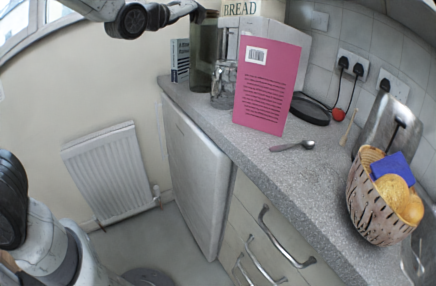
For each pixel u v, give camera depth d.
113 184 0.823
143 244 0.990
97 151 0.683
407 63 0.199
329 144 0.364
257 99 0.346
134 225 1.092
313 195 0.238
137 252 0.938
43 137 0.521
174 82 0.651
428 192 0.181
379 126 0.215
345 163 0.306
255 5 0.473
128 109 0.766
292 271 0.311
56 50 0.390
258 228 0.404
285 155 0.317
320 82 0.614
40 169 0.564
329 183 0.259
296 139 0.367
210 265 0.927
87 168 0.683
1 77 0.197
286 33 0.449
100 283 0.223
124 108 0.750
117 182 0.837
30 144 0.473
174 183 1.050
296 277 0.301
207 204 0.585
